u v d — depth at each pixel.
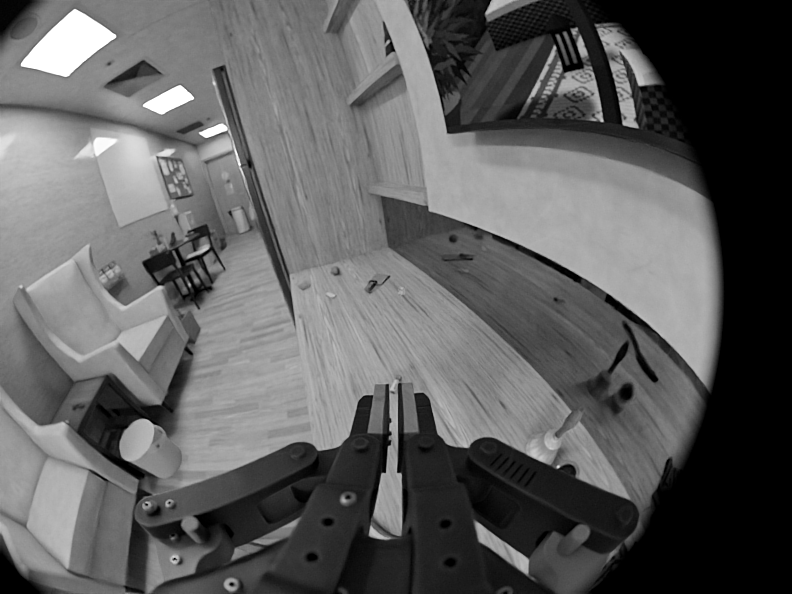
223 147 4.930
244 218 5.637
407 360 0.569
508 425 0.319
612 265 0.139
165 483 0.763
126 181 2.035
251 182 1.066
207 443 0.986
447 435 0.364
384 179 0.986
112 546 0.263
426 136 0.501
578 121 0.093
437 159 0.505
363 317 0.776
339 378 0.581
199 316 2.282
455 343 0.563
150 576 0.273
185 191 3.812
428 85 0.378
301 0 0.503
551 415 0.278
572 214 0.196
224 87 0.791
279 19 0.566
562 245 0.236
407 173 0.770
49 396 0.714
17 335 0.583
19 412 0.362
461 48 0.185
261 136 0.889
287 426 1.021
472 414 0.379
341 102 0.851
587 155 0.125
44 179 0.821
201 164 5.006
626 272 0.114
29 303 0.624
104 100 1.157
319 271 1.183
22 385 0.524
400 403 0.079
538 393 0.337
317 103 0.843
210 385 1.374
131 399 1.050
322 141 0.940
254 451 0.922
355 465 0.052
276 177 0.995
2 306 0.488
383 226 1.189
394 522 0.250
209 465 0.867
